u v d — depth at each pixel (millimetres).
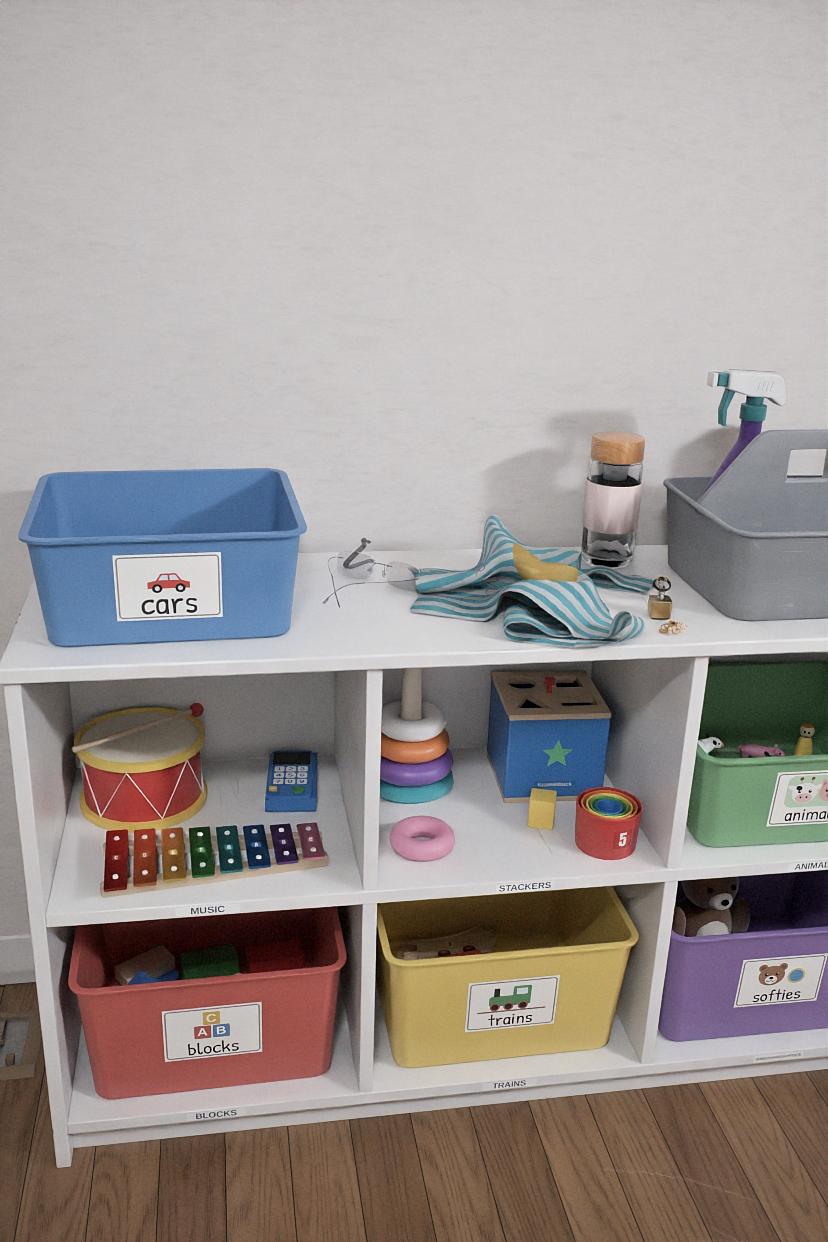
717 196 1510
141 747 1500
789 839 1499
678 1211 1424
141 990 1391
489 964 1478
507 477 1607
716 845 1486
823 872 1764
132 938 1695
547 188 1470
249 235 1432
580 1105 1580
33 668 1197
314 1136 1515
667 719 1425
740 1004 1583
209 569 1234
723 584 1386
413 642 1292
